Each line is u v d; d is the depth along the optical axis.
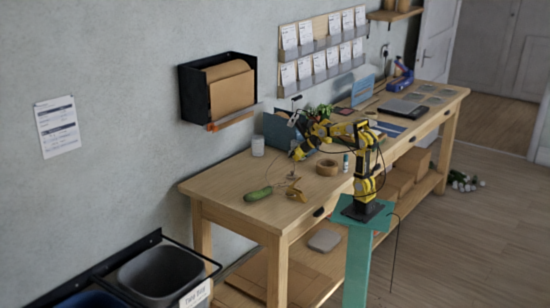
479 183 4.389
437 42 4.433
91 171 2.032
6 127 1.718
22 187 1.820
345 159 2.525
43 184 1.881
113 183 2.137
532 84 6.255
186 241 2.628
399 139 2.953
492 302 3.054
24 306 1.957
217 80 2.262
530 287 3.190
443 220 3.842
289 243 2.255
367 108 3.419
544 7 5.925
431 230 3.716
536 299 3.095
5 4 1.617
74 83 1.870
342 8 3.285
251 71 2.415
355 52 3.541
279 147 2.772
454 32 4.776
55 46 1.777
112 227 2.199
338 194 2.541
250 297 2.734
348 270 2.302
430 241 3.590
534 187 4.351
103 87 1.972
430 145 5.091
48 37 1.750
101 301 2.091
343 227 3.360
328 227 3.356
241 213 2.198
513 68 6.320
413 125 3.155
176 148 2.382
